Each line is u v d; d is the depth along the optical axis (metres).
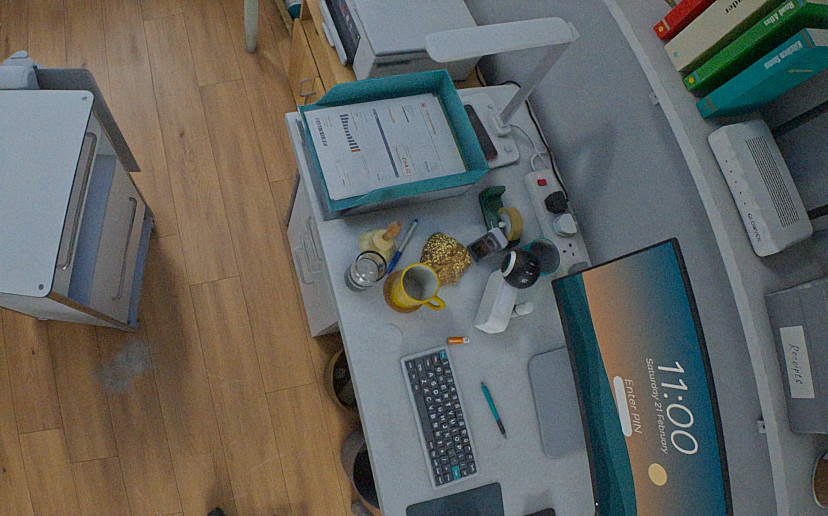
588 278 0.779
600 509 0.771
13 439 1.627
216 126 1.880
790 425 0.415
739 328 0.628
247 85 1.921
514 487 0.891
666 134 0.719
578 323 0.820
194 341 1.700
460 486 0.896
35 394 1.663
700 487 0.543
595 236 0.990
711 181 0.490
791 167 0.486
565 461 0.898
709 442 0.531
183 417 1.644
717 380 0.686
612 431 0.742
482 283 0.987
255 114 1.890
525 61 1.083
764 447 0.581
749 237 0.469
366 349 0.961
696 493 0.550
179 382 1.670
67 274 0.980
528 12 1.008
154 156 1.856
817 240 0.464
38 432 1.633
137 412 1.648
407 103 0.995
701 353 0.546
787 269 0.462
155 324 1.715
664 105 0.529
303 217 1.349
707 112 0.500
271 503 1.575
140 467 1.606
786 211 0.444
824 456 0.396
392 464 0.910
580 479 0.888
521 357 0.950
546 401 0.915
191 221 1.795
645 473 0.659
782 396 0.426
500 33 0.653
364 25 1.078
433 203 1.027
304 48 1.508
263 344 1.695
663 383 0.621
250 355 1.687
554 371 0.928
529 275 0.838
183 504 1.577
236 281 1.745
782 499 0.404
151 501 1.580
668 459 0.609
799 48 0.345
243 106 1.899
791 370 0.416
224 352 1.691
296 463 1.604
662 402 0.623
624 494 0.708
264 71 1.935
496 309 0.898
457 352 0.956
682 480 0.579
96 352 1.695
